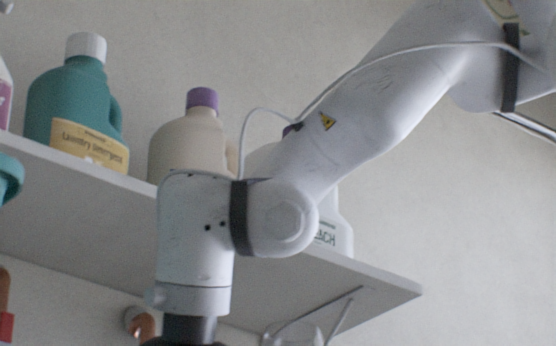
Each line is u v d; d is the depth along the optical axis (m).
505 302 2.713
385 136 1.438
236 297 2.182
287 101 2.553
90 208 1.941
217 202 1.398
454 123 2.820
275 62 2.572
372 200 2.592
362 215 2.562
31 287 2.079
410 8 1.454
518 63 1.458
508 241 2.786
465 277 2.669
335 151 1.499
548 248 2.854
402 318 2.526
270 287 2.149
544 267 2.824
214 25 2.512
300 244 1.401
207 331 1.420
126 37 2.374
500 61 1.464
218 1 2.540
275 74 2.560
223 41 2.511
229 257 1.421
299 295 2.171
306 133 1.501
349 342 2.426
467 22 1.429
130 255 2.064
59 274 2.118
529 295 2.764
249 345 2.289
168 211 1.409
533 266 2.804
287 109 2.545
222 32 2.517
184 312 1.400
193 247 1.398
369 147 1.472
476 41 1.410
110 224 1.981
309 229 1.399
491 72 1.463
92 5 2.355
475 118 2.867
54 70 1.989
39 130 1.944
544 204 2.900
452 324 2.599
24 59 2.227
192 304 1.400
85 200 1.921
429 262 2.624
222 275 1.413
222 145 2.127
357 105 1.426
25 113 1.994
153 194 1.913
